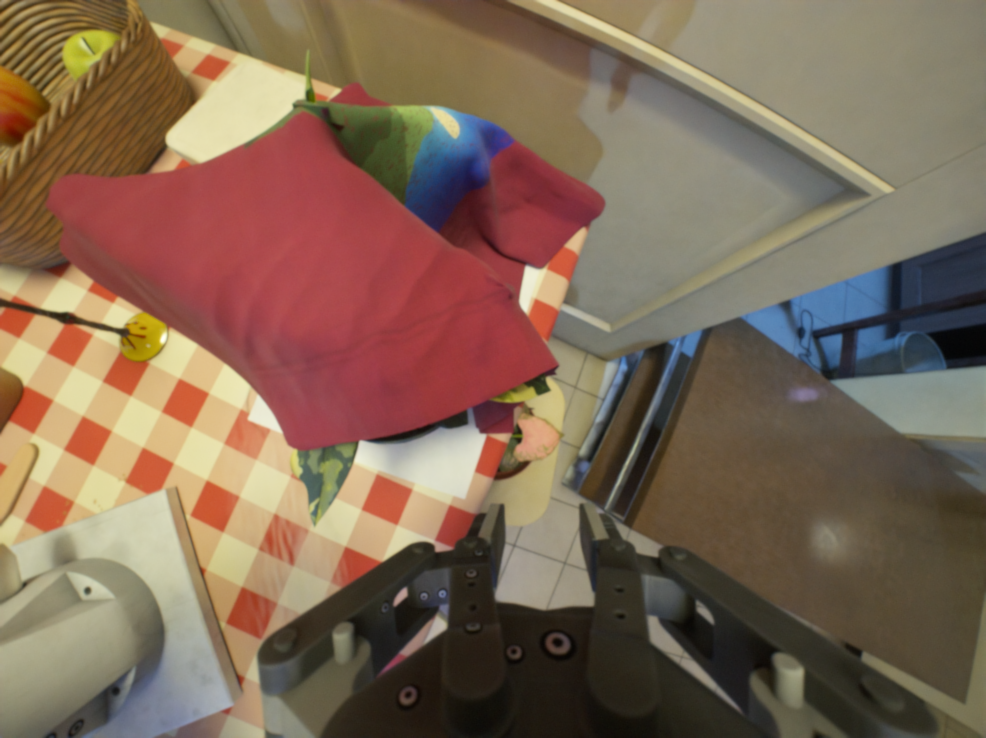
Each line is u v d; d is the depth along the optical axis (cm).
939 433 67.6
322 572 23.1
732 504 61.1
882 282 136.5
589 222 30.6
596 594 6.8
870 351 108.7
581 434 104.8
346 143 10.9
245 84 25.3
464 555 9.7
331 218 9.8
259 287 9.3
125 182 9.2
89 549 20.0
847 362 106.6
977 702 69.0
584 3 23.2
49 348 23.1
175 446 23.3
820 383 69.0
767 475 63.2
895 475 67.6
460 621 6.2
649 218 43.5
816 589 60.1
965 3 14.9
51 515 21.1
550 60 29.1
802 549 61.3
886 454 68.2
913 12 16.2
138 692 18.2
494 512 13.4
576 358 109.0
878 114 21.3
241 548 22.7
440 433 26.0
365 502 24.5
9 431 21.6
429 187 17.8
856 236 30.9
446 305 11.2
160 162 27.1
